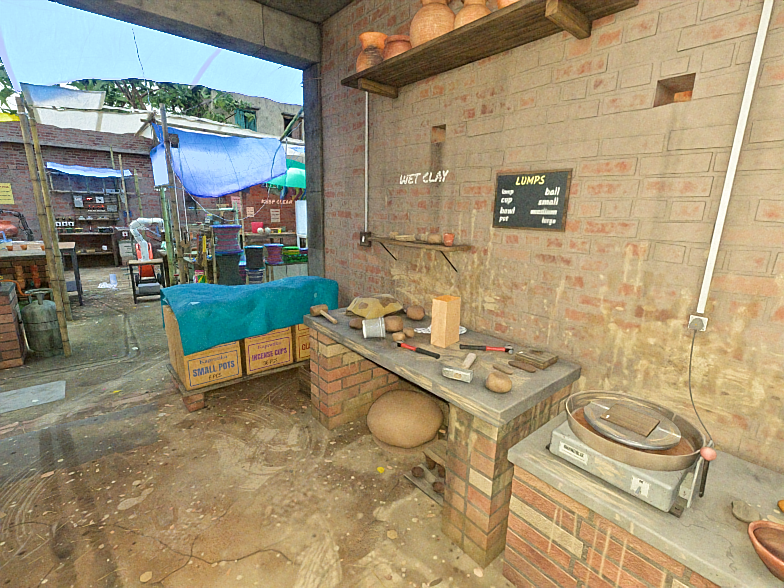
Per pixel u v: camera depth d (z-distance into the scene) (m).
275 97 4.271
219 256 4.495
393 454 2.339
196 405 2.763
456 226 2.349
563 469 1.324
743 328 1.370
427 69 2.218
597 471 1.264
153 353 3.813
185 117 4.823
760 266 1.317
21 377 3.234
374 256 3.045
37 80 3.419
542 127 1.846
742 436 1.415
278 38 3.013
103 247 8.595
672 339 1.544
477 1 1.814
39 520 1.797
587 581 1.282
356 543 1.713
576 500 1.241
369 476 2.143
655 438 1.241
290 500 1.955
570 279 1.838
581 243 1.774
